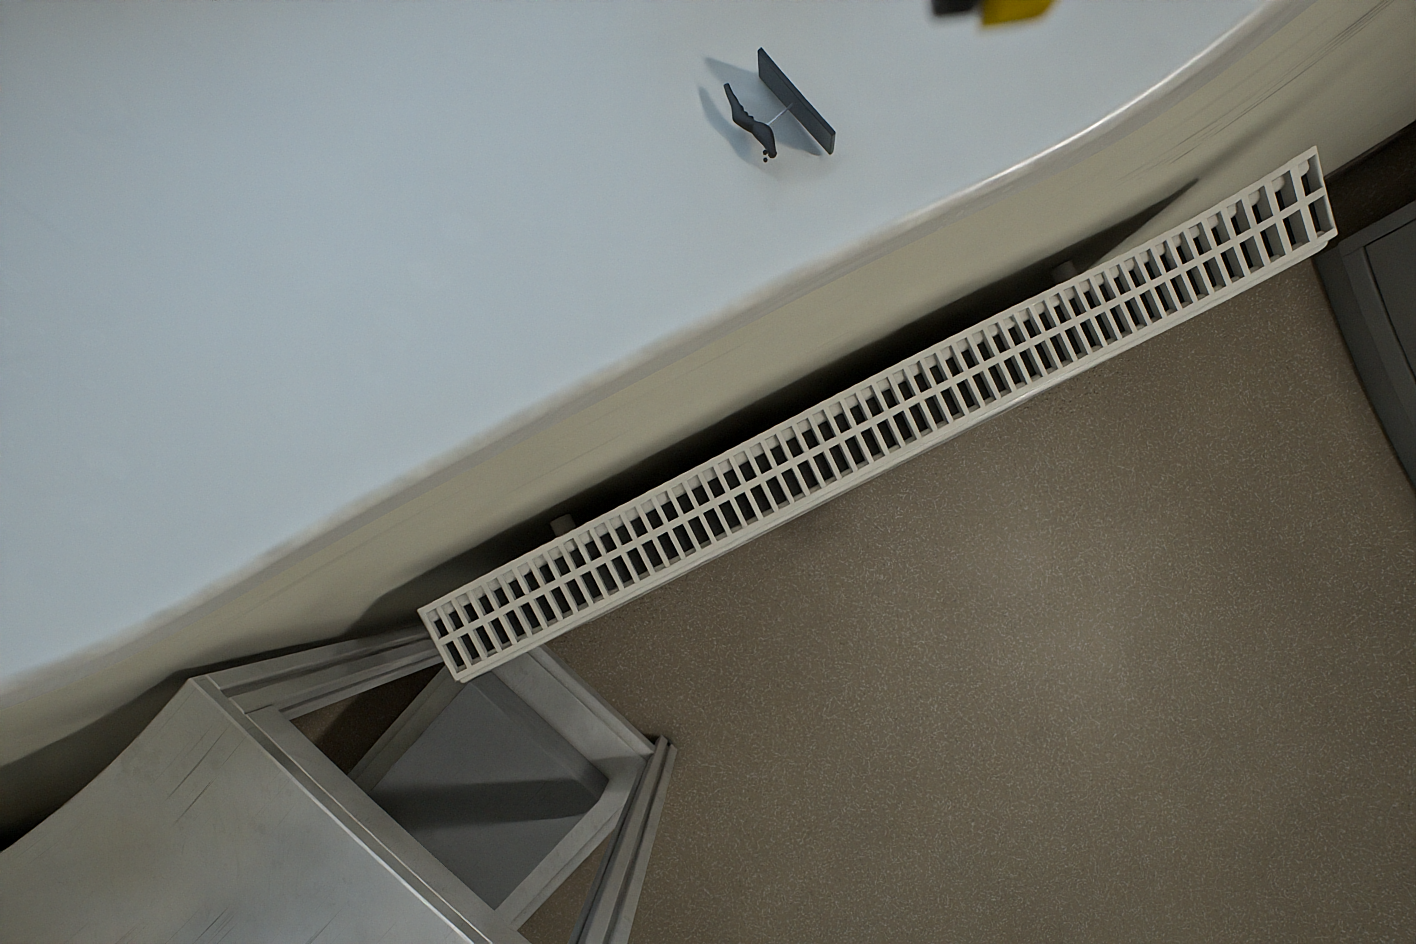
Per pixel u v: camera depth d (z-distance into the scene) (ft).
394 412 0.923
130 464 0.930
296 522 0.936
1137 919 4.483
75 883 1.642
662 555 1.918
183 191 0.902
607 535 1.941
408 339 0.915
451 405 0.922
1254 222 1.837
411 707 3.928
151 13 0.889
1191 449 4.235
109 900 1.645
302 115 0.892
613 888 2.379
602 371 0.920
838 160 0.894
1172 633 4.329
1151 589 4.307
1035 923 4.487
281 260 0.907
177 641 1.411
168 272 0.909
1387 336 3.995
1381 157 4.108
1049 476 4.254
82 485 0.933
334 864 1.636
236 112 0.894
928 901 4.477
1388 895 4.456
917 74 0.884
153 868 1.640
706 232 0.902
